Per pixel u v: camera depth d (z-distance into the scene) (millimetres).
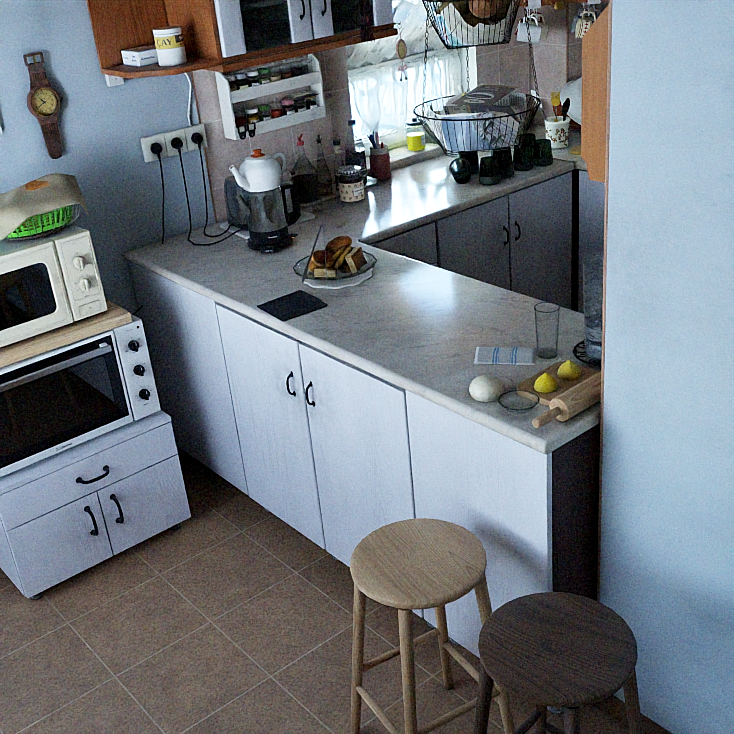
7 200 2923
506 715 2408
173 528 3519
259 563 3304
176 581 3256
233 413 3345
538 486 2217
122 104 3395
